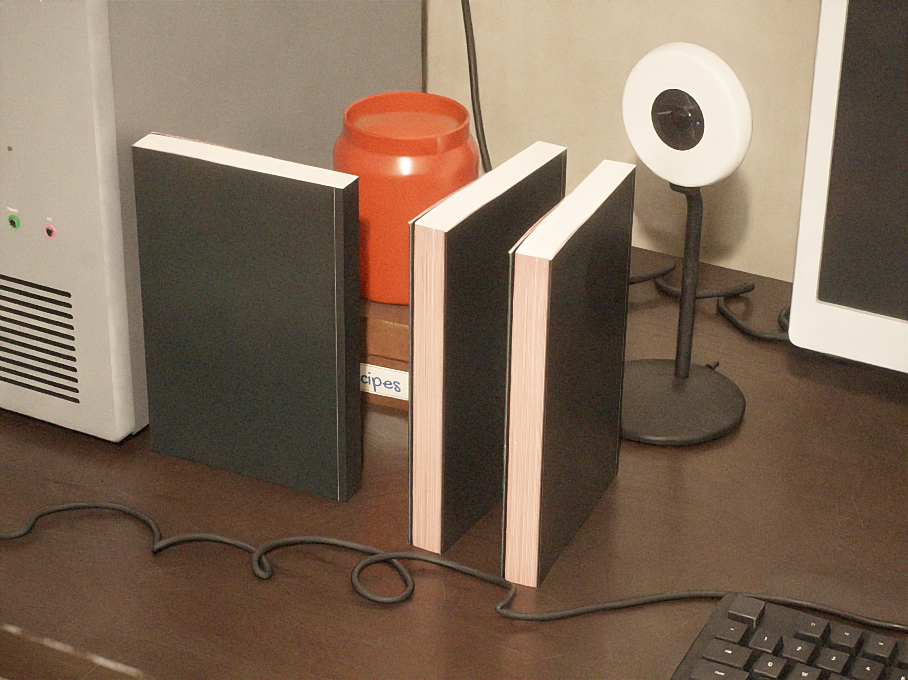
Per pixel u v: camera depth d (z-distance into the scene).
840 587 1.211
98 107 1.220
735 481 1.313
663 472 1.322
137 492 1.292
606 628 1.172
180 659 1.141
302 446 1.280
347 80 1.481
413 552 1.222
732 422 1.364
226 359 1.277
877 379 1.435
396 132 1.415
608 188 1.192
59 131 1.239
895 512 1.284
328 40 1.444
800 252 1.273
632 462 1.332
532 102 1.689
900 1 1.182
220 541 1.236
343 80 1.476
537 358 1.138
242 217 1.226
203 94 1.319
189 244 1.253
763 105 1.593
